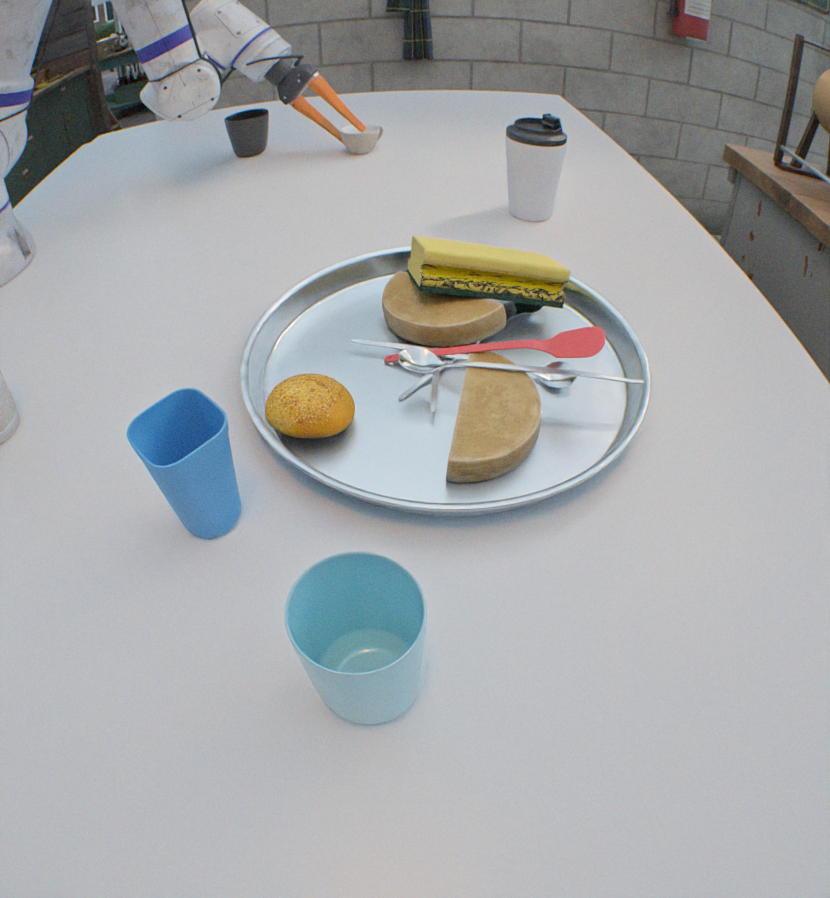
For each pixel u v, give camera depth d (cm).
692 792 29.1
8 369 58.6
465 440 45.9
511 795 30.3
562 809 29.4
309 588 30.5
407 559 42.1
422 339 56.7
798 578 39.3
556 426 50.8
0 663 34.3
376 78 203.2
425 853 27.8
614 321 57.8
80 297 68.3
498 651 37.1
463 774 31.3
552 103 129.8
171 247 75.8
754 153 97.4
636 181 92.3
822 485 45.6
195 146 110.0
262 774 31.1
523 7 181.8
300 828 28.8
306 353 57.9
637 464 47.8
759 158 95.2
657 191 89.8
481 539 43.2
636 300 64.9
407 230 75.9
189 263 72.1
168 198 89.3
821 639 35.3
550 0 179.0
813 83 194.9
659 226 79.6
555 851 27.5
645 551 42.0
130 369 57.2
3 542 42.0
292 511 45.0
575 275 68.3
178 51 66.8
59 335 62.5
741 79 199.9
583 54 197.6
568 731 33.0
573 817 29.0
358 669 35.9
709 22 180.0
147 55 65.8
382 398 53.3
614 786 30.1
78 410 53.2
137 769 30.4
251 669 36.0
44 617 37.5
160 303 65.7
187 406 40.6
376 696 28.3
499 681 35.6
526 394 49.4
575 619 38.4
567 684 35.2
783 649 35.3
